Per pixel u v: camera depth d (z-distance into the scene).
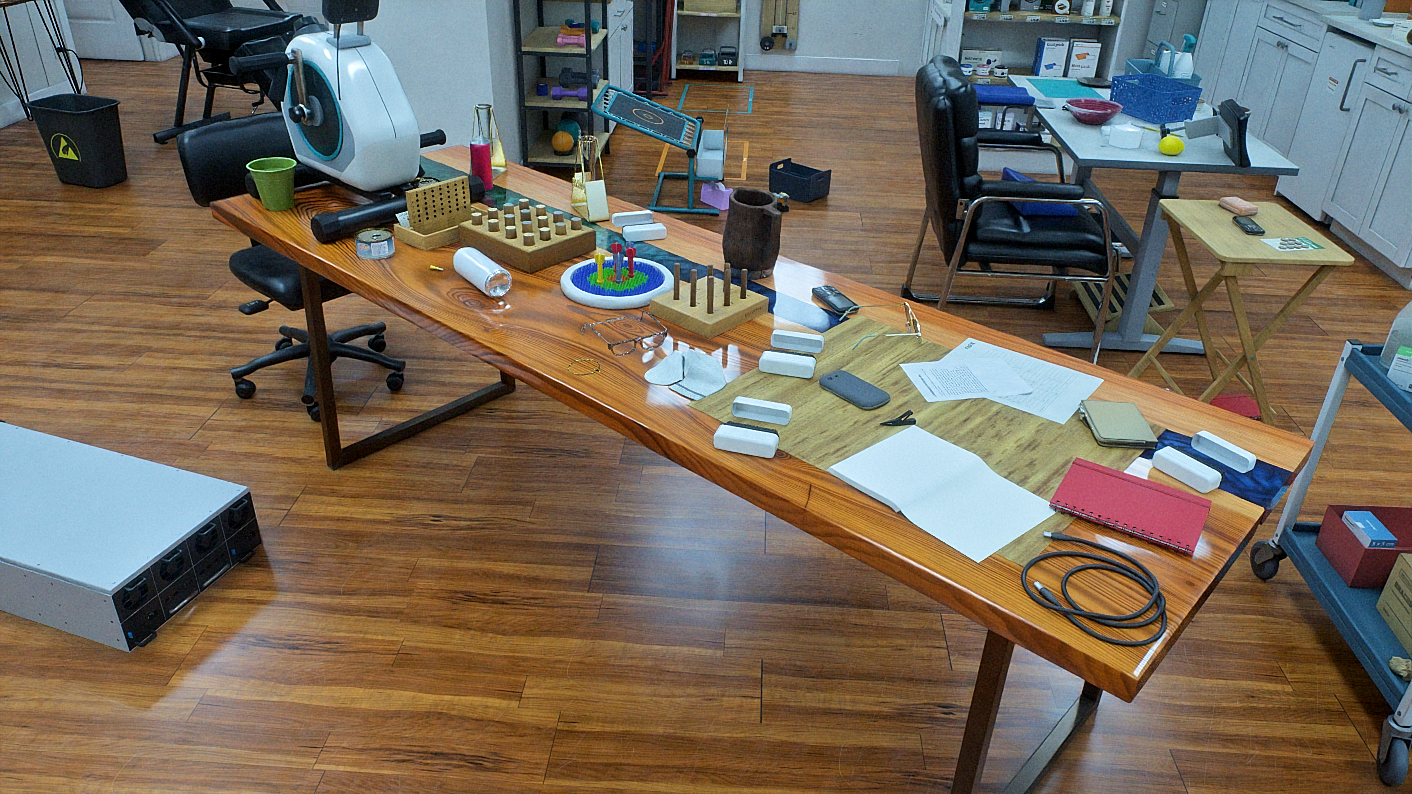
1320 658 2.428
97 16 7.147
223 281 4.089
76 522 2.440
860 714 2.233
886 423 1.798
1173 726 2.231
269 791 2.013
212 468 2.963
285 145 3.233
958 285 4.286
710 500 2.903
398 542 2.696
